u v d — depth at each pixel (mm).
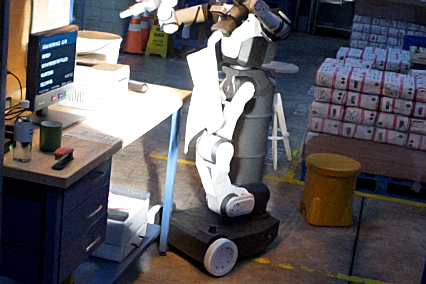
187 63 9998
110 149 2877
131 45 10207
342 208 4893
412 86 5449
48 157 2678
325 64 5886
